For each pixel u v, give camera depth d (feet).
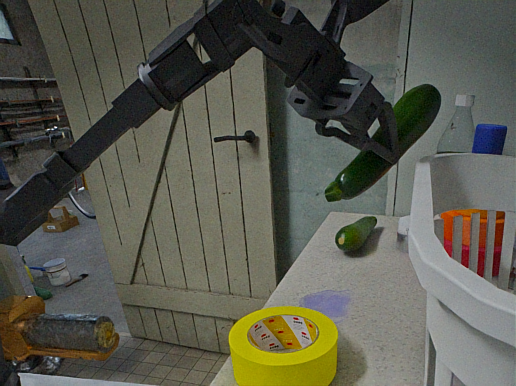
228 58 1.030
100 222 5.866
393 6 3.574
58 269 9.178
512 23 2.188
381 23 3.685
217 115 4.345
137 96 1.048
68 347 5.694
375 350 1.648
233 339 1.448
